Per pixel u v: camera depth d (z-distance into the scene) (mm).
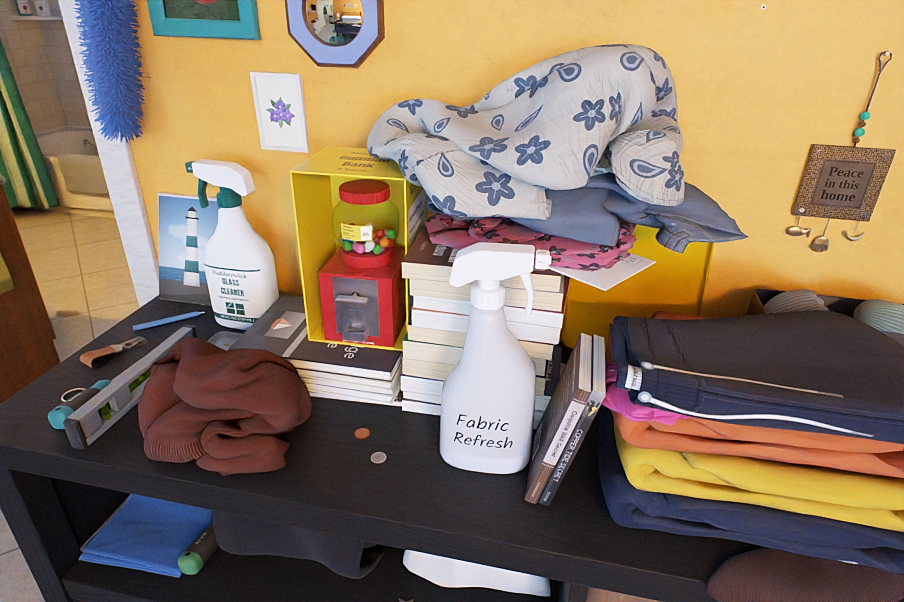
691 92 758
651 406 509
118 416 736
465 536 593
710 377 513
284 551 796
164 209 989
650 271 857
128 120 860
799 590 534
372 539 626
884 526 528
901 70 699
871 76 708
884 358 568
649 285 863
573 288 887
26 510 762
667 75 683
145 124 950
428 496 637
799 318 650
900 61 695
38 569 825
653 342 570
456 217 658
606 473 624
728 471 539
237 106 902
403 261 662
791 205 795
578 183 589
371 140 702
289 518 640
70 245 3360
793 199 791
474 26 777
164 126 945
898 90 708
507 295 657
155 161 978
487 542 589
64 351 2404
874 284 819
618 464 625
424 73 819
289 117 885
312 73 853
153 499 950
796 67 720
